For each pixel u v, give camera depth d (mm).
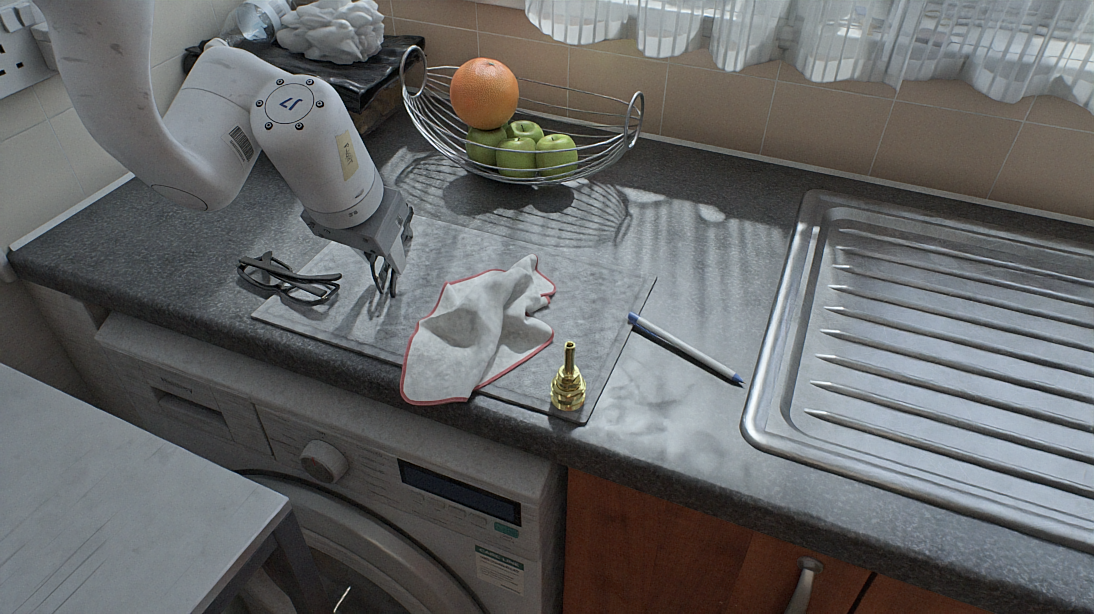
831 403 716
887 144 979
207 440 948
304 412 798
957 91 905
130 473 632
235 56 587
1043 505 627
